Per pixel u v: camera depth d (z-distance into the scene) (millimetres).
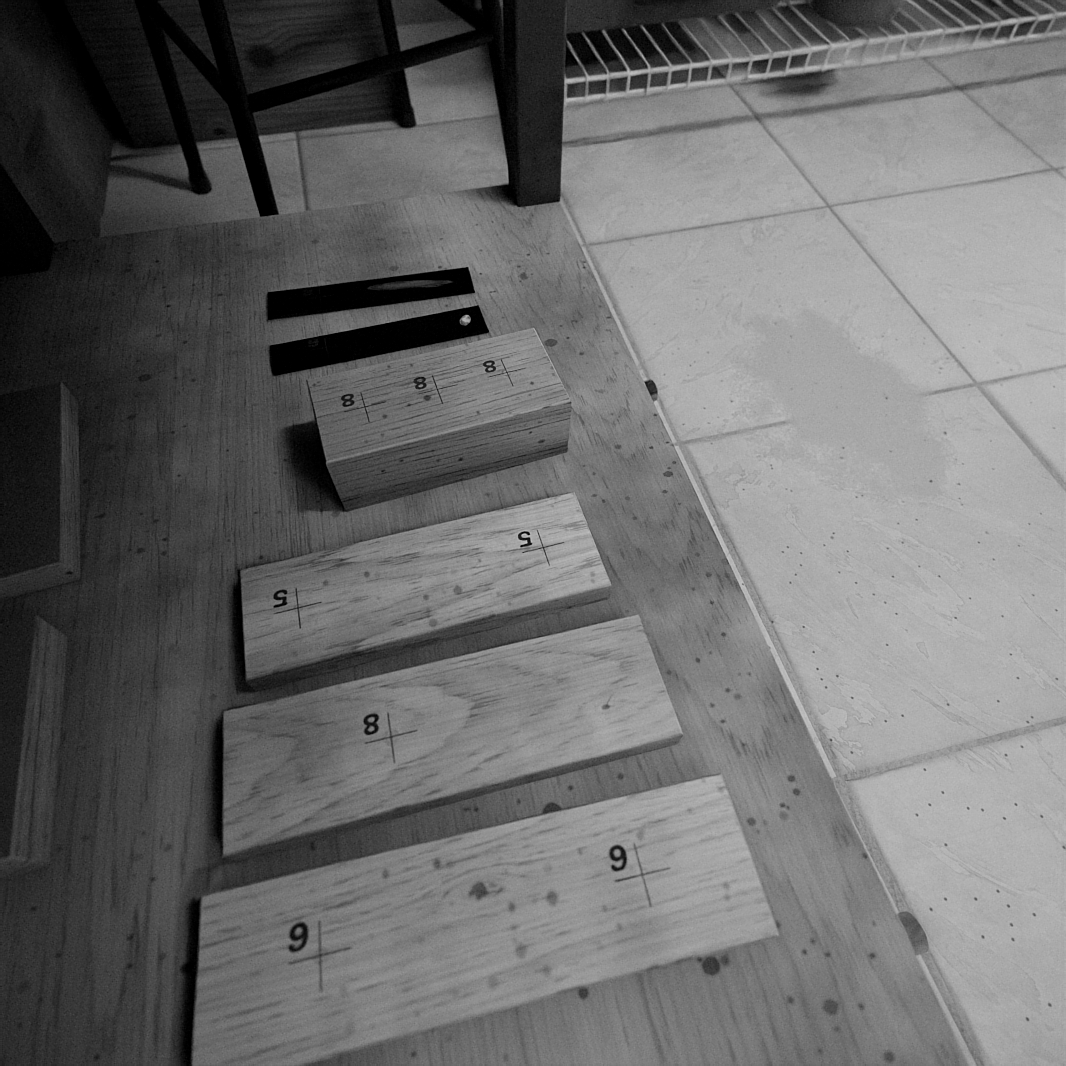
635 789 340
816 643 532
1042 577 565
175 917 310
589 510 431
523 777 327
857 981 298
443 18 1124
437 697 346
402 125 943
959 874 445
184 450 456
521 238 585
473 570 387
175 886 316
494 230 591
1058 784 476
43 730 340
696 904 297
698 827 314
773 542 582
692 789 323
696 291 762
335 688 349
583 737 335
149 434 464
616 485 442
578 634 365
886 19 887
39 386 487
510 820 332
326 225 593
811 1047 285
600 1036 287
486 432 413
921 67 1042
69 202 748
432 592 379
